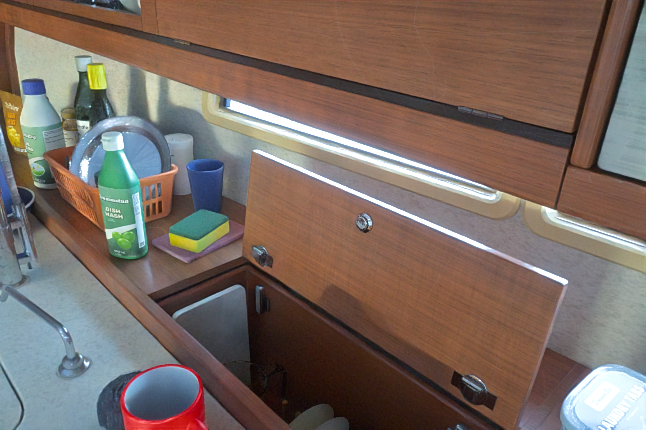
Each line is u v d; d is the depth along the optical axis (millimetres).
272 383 936
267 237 819
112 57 867
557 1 342
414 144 460
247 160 1037
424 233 603
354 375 747
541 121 372
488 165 413
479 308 566
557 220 649
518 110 382
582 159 357
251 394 595
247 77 611
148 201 958
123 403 502
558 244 660
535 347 527
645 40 313
